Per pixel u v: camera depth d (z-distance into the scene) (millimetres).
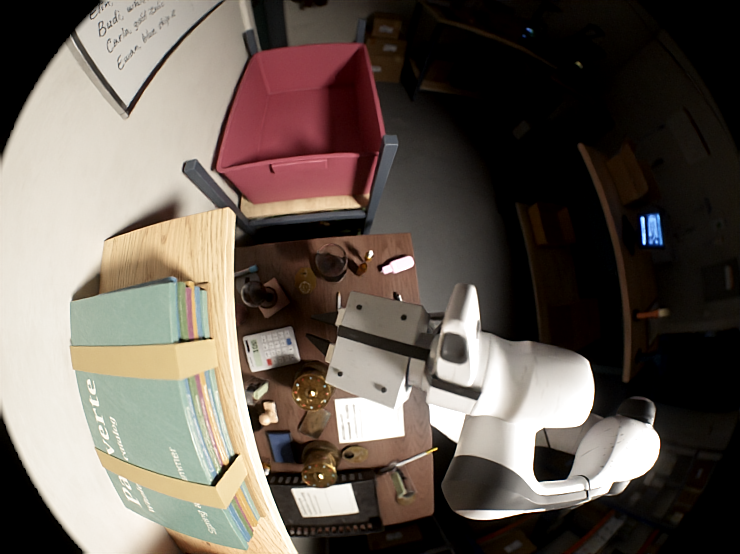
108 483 88
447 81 1579
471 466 175
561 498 127
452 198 1576
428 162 1596
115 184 198
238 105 526
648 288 690
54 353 83
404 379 218
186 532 100
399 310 238
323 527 505
